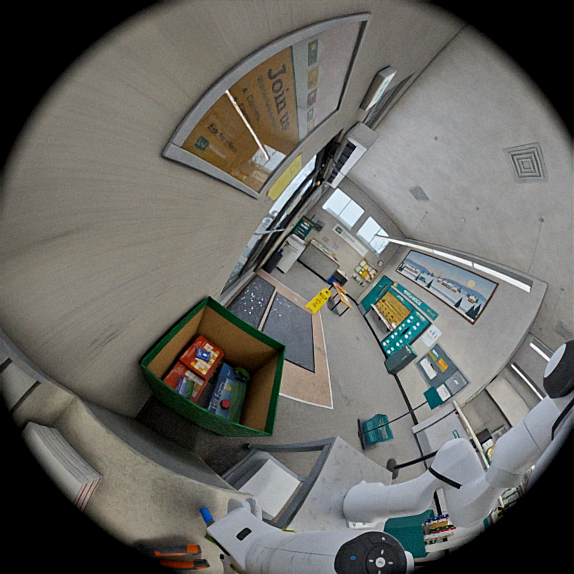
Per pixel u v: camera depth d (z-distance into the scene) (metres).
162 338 0.433
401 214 4.645
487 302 1.449
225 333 0.872
